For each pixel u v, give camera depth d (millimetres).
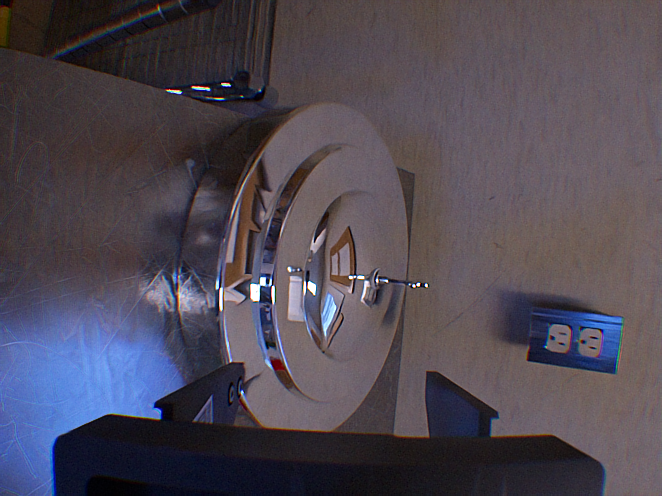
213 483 75
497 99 638
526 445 85
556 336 557
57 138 245
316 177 371
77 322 266
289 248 349
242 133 358
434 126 687
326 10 784
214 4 327
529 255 618
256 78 780
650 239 536
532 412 613
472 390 658
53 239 249
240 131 362
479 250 655
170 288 328
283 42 832
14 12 901
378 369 527
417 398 701
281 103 833
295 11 818
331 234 380
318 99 792
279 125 350
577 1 571
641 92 535
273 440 86
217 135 353
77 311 266
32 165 234
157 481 75
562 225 595
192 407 116
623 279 554
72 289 262
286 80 827
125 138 285
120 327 293
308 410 410
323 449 82
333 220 384
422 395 697
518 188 625
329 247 377
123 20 368
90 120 262
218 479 75
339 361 422
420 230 700
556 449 82
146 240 307
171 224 324
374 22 736
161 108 306
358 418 594
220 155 348
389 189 484
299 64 813
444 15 675
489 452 82
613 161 559
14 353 231
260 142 337
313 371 390
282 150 352
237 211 318
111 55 1106
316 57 794
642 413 535
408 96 708
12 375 230
